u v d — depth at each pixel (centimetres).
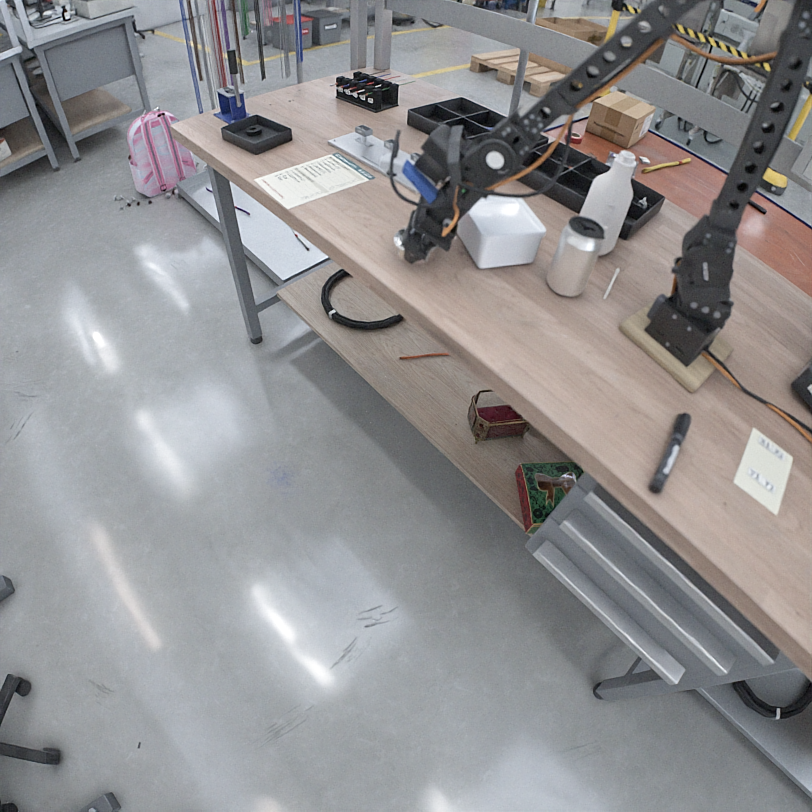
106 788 93.7
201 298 196.6
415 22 506.7
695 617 64.3
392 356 155.7
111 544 133.5
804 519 53.6
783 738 94.7
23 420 156.7
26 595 120.8
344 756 105.4
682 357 66.3
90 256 213.1
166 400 165.6
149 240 220.4
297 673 117.2
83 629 117.7
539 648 123.4
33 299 194.8
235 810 95.1
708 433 61.4
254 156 99.3
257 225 221.1
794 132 272.0
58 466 147.2
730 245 53.2
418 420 141.9
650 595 66.8
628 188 71.9
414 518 145.2
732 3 359.2
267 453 155.6
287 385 171.9
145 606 123.9
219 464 152.2
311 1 583.5
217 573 131.6
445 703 114.4
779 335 74.9
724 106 75.1
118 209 237.7
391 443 160.1
